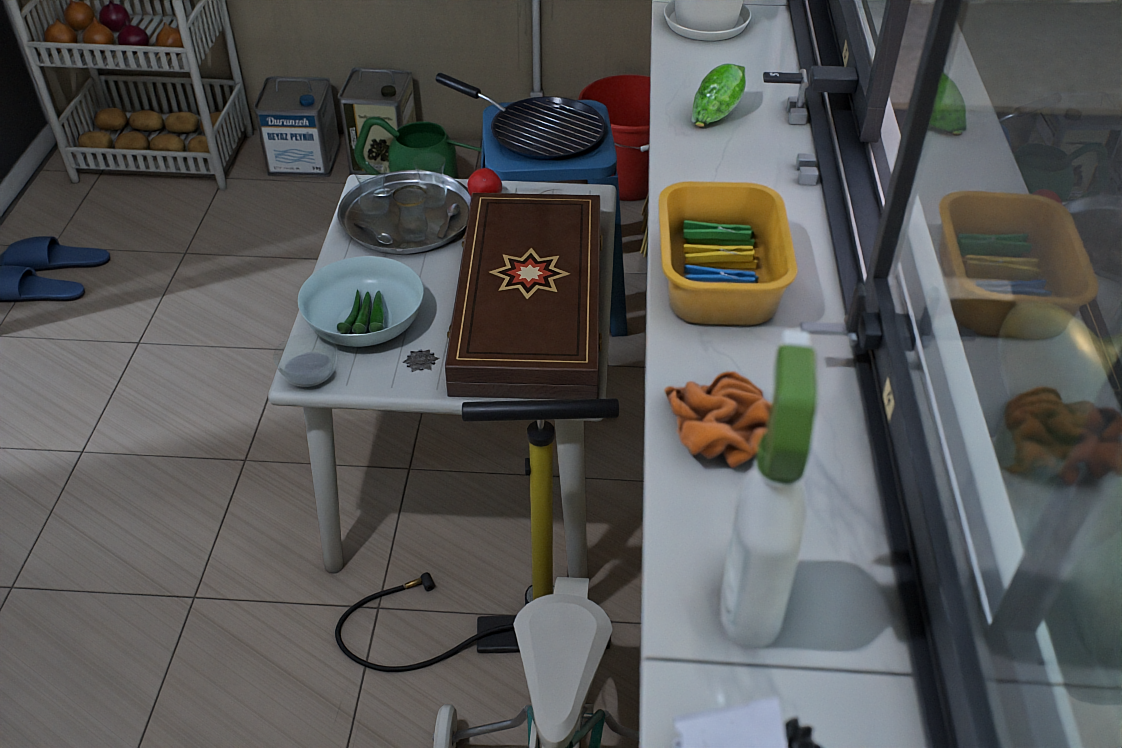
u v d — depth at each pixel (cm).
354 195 206.9
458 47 293.3
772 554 76.5
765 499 76.1
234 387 238.8
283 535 209.6
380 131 288.3
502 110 236.0
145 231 279.9
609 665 189.4
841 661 83.3
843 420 101.7
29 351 247.1
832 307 113.4
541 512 168.3
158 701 184.4
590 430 229.7
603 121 232.8
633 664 189.5
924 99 93.4
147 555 206.2
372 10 287.9
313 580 202.1
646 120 297.0
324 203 289.0
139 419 231.8
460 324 172.0
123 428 229.9
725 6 152.9
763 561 77.1
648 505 94.3
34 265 266.3
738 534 78.1
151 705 183.9
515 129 233.4
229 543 208.2
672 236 121.0
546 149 227.7
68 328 252.7
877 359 102.6
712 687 81.7
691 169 132.0
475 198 196.9
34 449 225.9
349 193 205.8
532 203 195.8
